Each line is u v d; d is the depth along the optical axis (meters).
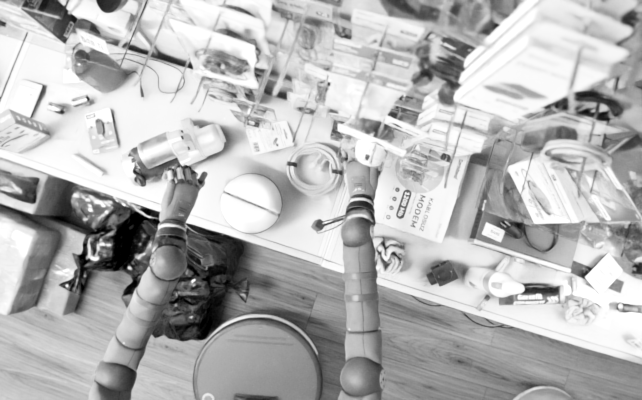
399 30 0.609
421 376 2.297
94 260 1.952
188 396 2.237
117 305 2.250
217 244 2.100
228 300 2.278
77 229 2.165
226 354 2.006
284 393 2.006
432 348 2.309
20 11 0.748
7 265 1.863
